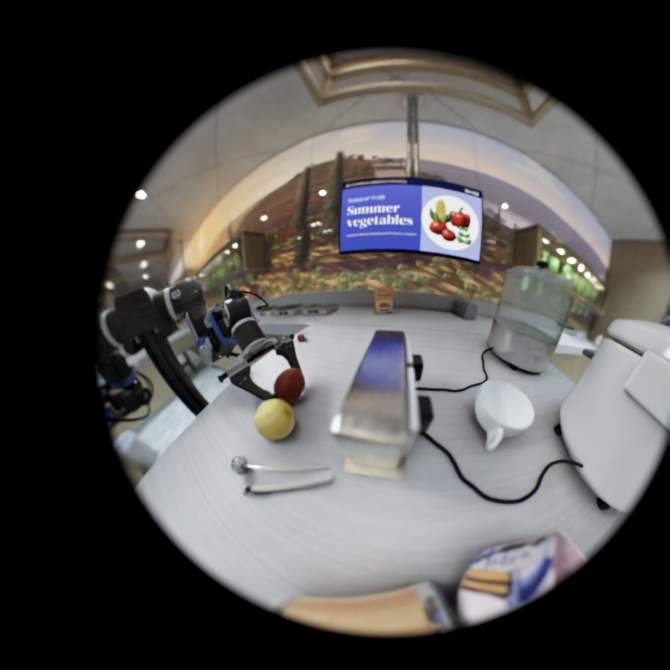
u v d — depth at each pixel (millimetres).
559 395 174
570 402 96
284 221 625
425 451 142
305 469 100
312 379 259
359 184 371
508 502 52
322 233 702
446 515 64
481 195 335
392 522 62
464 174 403
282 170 357
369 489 96
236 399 160
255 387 139
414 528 55
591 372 67
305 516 52
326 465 115
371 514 70
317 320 637
